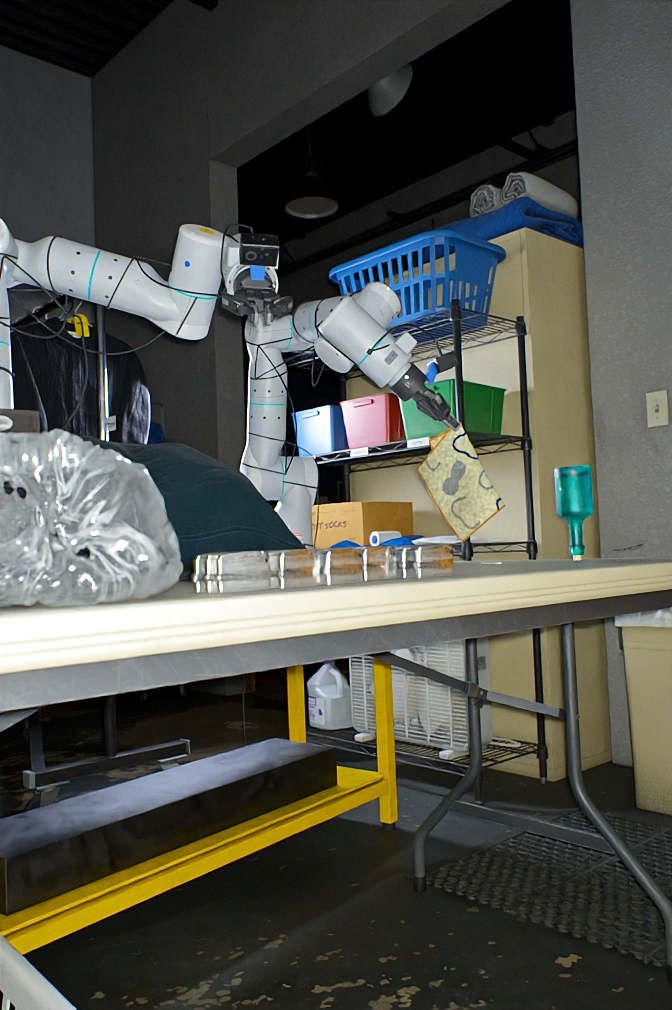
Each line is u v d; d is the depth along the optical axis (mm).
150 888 1687
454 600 1039
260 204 8183
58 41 5531
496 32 5632
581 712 2886
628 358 2905
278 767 2097
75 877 1630
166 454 1417
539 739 2749
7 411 973
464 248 2729
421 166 7495
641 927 1693
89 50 5658
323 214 6861
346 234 8516
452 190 7499
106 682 778
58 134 5726
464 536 1848
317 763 2215
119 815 1750
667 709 2378
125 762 2647
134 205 5452
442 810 1874
